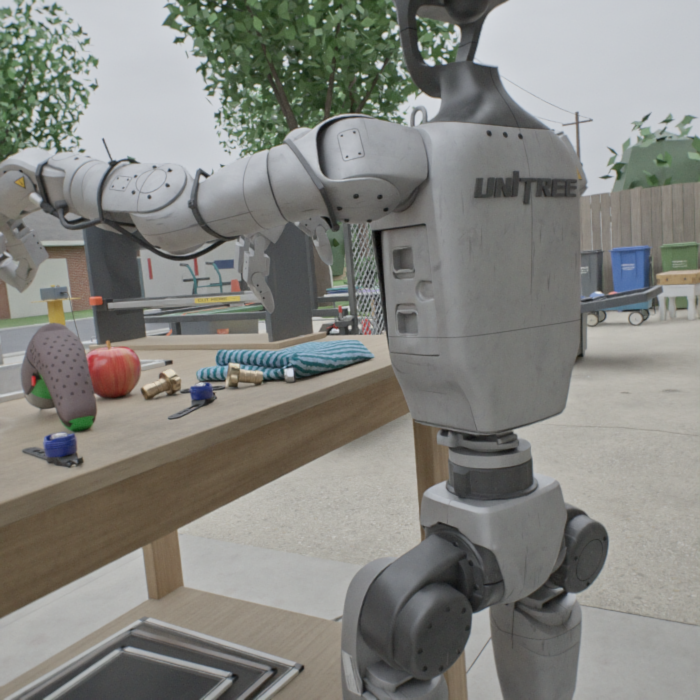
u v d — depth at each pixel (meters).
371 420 1.059
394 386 1.125
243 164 0.610
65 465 0.575
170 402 0.839
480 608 0.683
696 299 10.047
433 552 0.686
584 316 6.317
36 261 0.781
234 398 0.831
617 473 3.072
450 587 0.663
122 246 1.611
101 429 0.714
